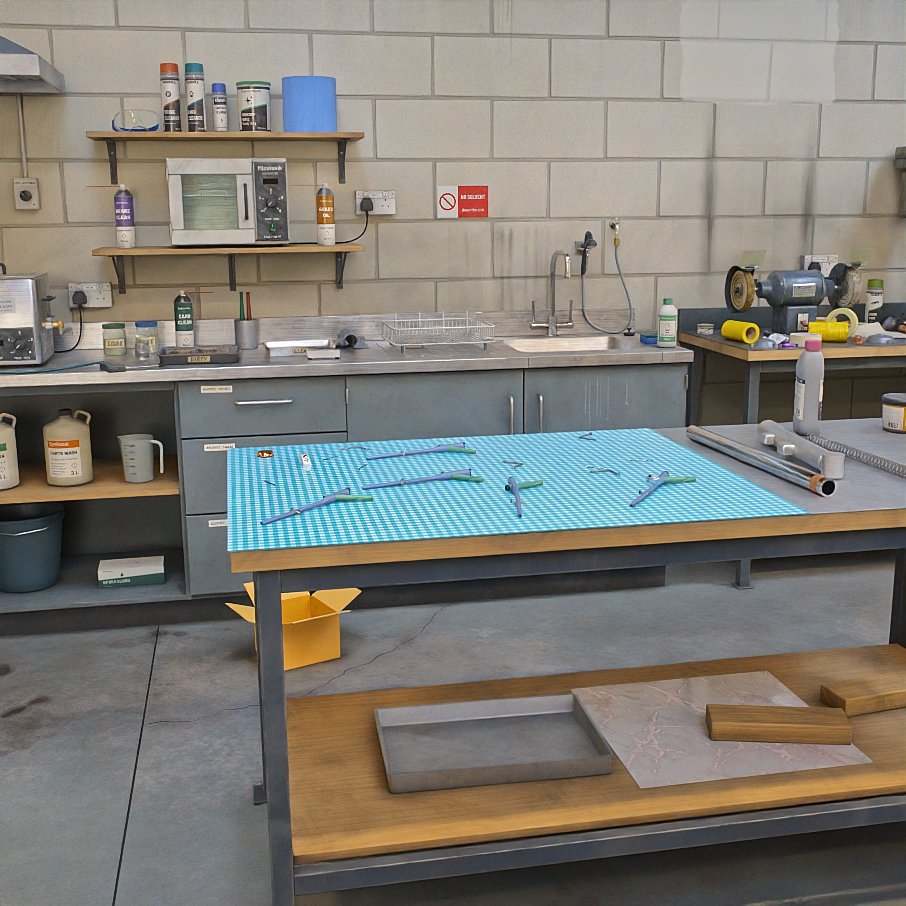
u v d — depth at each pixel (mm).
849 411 4812
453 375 3826
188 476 3725
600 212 4416
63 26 3910
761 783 2277
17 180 3937
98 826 2620
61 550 4267
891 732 2491
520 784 2282
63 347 4109
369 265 4285
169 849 2523
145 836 2576
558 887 2371
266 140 4068
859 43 4479
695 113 4406
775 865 2442
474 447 2593
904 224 4676
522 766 2280
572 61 4271
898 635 2992
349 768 2353
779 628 3797
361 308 4312
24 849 2528
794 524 2026
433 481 2278
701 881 2387
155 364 3724
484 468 2386
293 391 3733
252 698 3293
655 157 4411
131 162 4043
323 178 4185
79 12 3908
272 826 1974
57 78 3742
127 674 3470
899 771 2320
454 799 2226
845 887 2362
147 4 3944
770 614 3926
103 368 3598
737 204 4517
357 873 2031
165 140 4014
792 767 2339
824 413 4787
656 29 4307
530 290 4426
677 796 2230
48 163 3991
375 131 4188
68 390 3610
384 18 4106
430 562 1933
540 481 2233
